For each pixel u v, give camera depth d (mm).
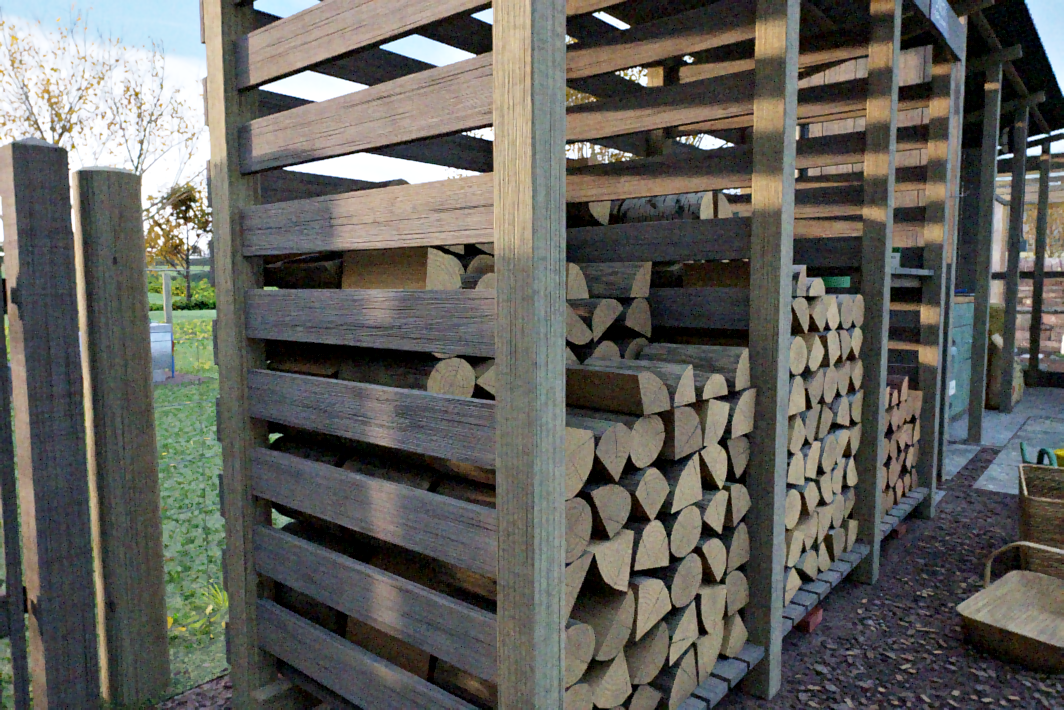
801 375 1921
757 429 1610
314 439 1447
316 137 1240
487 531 1039
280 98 1547
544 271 936
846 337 2086
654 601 1296
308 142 1257
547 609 981
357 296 1197
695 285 1801
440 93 1039
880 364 2211
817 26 2829
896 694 1665
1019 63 4493
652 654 1305
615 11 2440
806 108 2323
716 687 1462
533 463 943
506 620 993
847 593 2214
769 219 1560
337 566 1289
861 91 2214
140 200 1617
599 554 1156
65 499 1514
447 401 1074
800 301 1788
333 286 1397
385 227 1139
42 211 1455
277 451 1431
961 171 5371
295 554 1377
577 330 1515
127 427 1591
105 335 1558
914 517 2938
